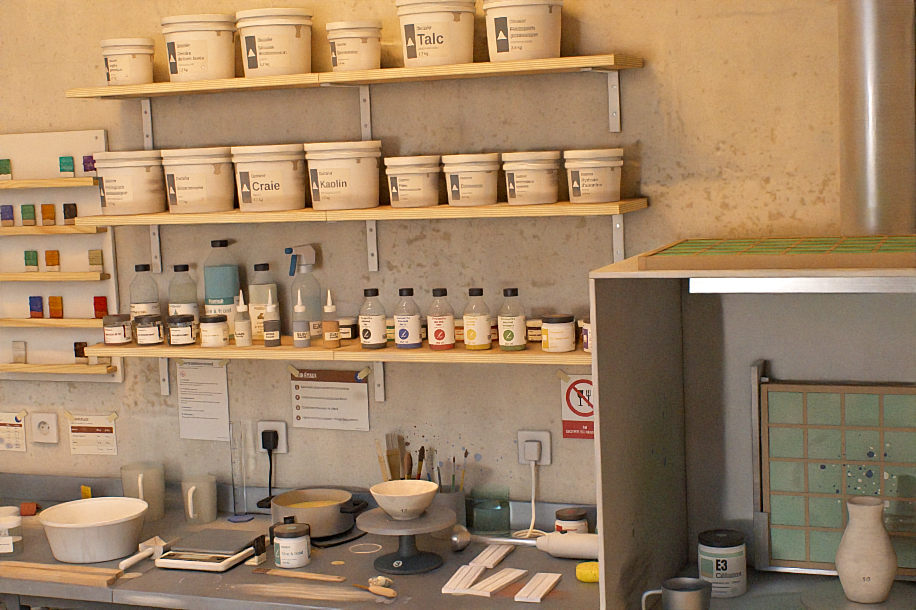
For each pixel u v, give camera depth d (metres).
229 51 3.509
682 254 2.701
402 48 3.485
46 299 3.931
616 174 3.182
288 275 3.670
